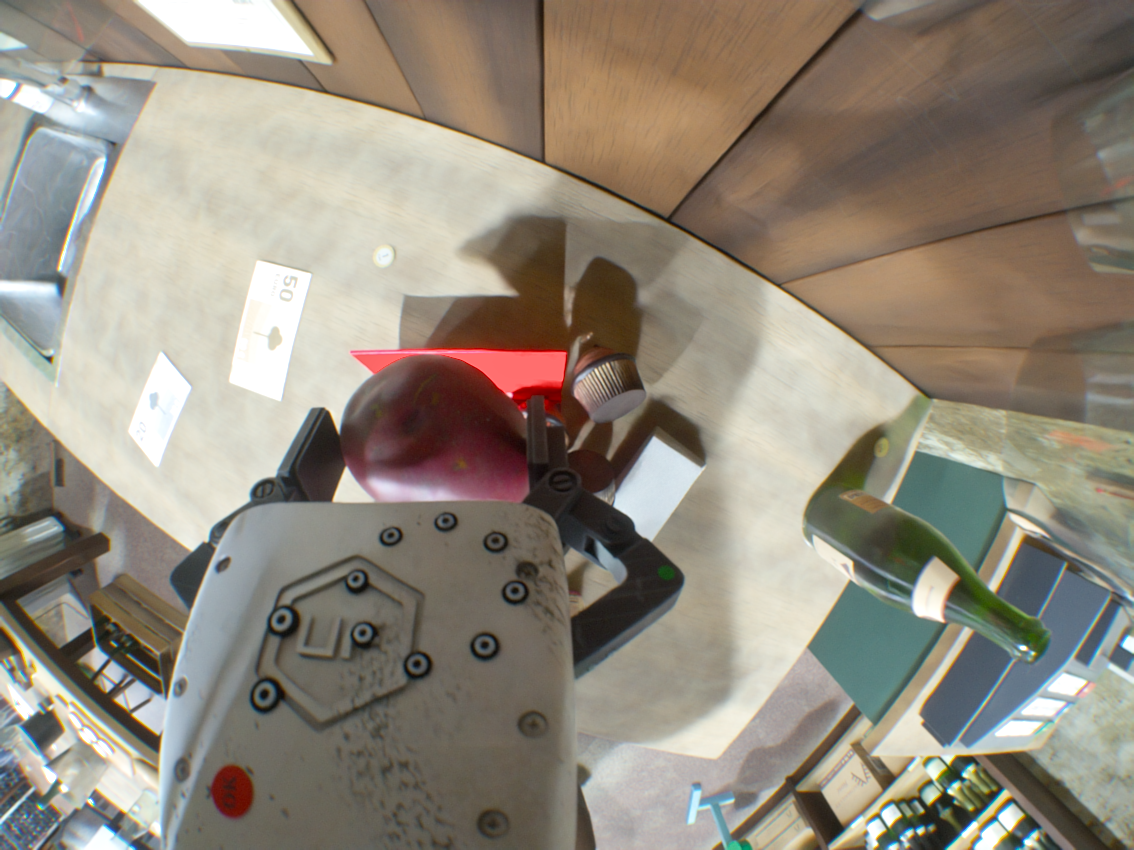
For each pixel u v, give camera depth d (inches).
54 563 39.66
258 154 14.46
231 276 15.29
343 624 3.22
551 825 2.23
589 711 19.14
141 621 48.57
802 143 7.85
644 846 68.61
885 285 11.55
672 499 16.64
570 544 5.53
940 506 27.06
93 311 14.87
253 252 15.20
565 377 16.62
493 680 2.96
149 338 15.40
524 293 16.08
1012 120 3.67
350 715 2.62
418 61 10.53
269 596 3.31
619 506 16.59
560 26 7.41
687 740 19.83
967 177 5.53
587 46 7.86
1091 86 2.02
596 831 66.71
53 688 25.86
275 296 15.47
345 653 2.97
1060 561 15.70
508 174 15.32
